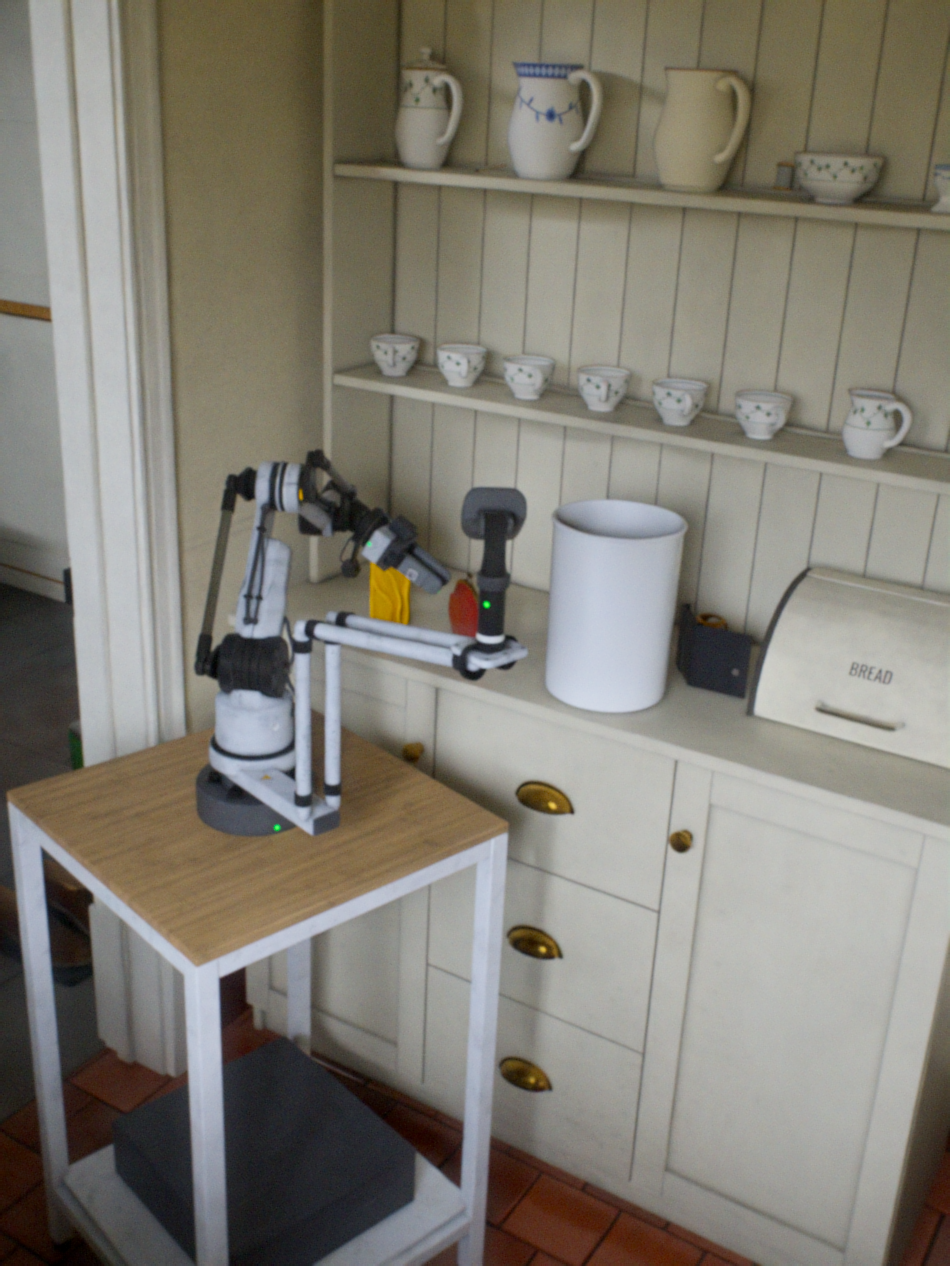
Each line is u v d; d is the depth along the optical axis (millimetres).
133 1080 2521
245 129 2141
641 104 2123
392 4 2277
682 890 2010
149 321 2047
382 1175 2007
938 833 1756
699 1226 2230
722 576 2291
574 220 2241
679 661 2173
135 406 2065
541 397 2264
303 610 2352
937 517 2070
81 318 2042
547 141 2072
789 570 2224
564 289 2288
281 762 1772
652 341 2231
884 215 1808
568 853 2103
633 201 1988
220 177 2118
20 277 4288
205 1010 1565
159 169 1981
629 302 2232
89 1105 2456
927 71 1894
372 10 2237
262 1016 2659
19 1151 2345
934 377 2011
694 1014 2077
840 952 1909
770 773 1863
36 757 3671
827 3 1936
